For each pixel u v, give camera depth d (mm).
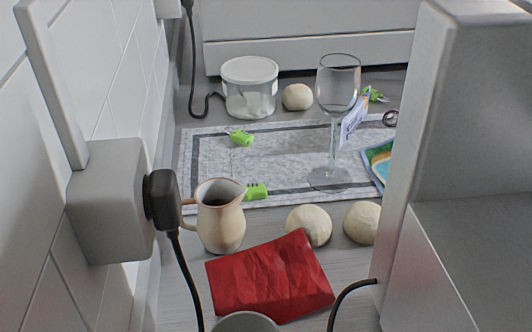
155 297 518
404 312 404
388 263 437
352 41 971
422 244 352
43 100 281
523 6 239
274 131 825
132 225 318
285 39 950
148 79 675
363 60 1002
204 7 887
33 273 247
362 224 586
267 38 948
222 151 775
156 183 340
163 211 344
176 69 961
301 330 498
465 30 285
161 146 693
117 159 331
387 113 809
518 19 287
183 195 682
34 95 269
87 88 371
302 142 794
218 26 914
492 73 307
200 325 478
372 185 694
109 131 431
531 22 288
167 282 554
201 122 862
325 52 979
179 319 512
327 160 749
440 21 294
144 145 361
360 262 576
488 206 370
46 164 277
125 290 438
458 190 374
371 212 593
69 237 306
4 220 221
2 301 213
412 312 385
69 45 337
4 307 214
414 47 336
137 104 575
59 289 281
